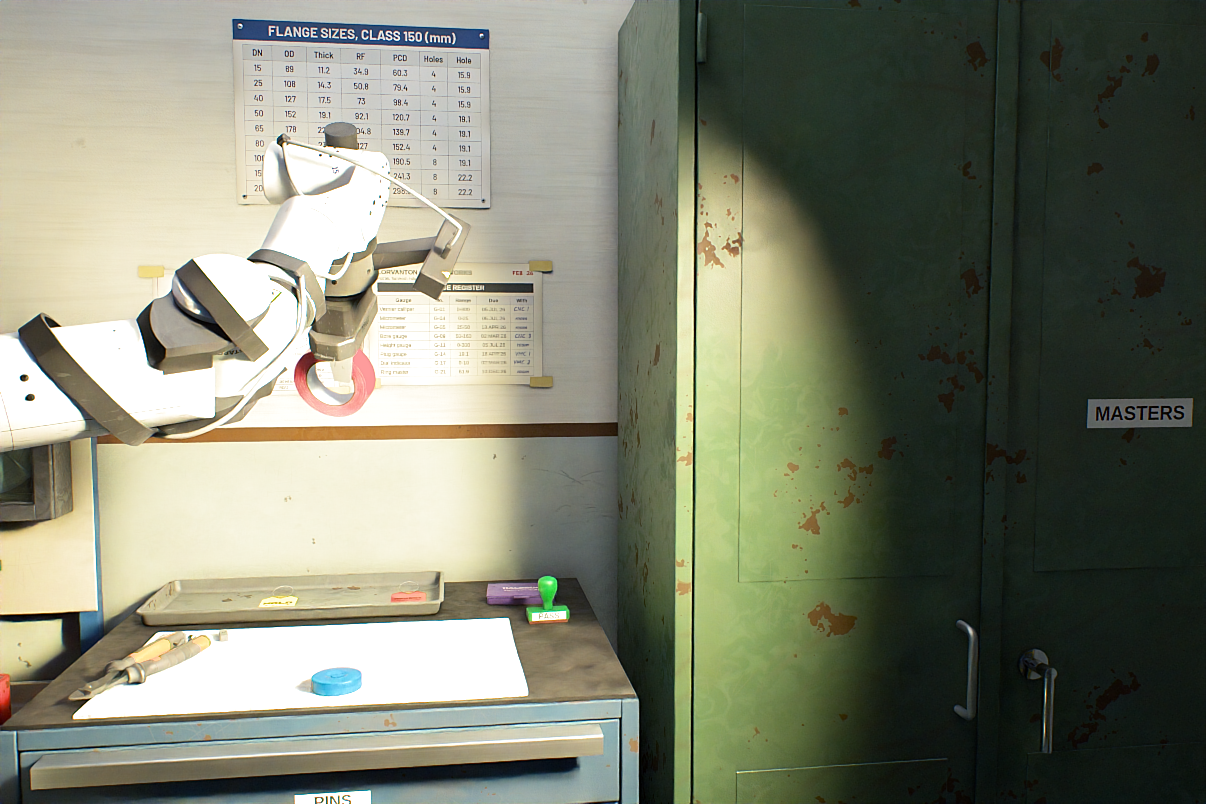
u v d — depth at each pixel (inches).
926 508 52.65
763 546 51.54
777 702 52.35
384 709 44.87
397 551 67.72
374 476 67.13
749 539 51.40
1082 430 53.58
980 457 52.93
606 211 67.99
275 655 51.44
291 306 34.04
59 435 29.86
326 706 44.86
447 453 67.70
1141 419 53.99
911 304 51.68
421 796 45.25
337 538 67.09
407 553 67.83
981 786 54.17
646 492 58.36
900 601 52.90
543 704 45.76
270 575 66.66
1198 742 56.04
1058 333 52.96
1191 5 52.69
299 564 66.87
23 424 28.92
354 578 65.64
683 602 51.22
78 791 43.11
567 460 68.90
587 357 68.56
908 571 52.77
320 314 36.03
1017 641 54.04
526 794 45.93
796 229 50.52
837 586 52.34
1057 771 54.90
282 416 65.99
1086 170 52.49
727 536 51.29
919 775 53.75
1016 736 54.46
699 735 51.88
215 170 64.25
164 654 48.65
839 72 50.22
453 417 67.58
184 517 65.59
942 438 52.48
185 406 31.28
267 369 33.79
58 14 62.25
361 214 38.41
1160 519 54.63
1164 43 52.57
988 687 53.78
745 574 51.51
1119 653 54.96
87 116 62.93
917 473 52.43
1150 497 54.45
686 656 51.46
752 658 51.98
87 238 63.47
